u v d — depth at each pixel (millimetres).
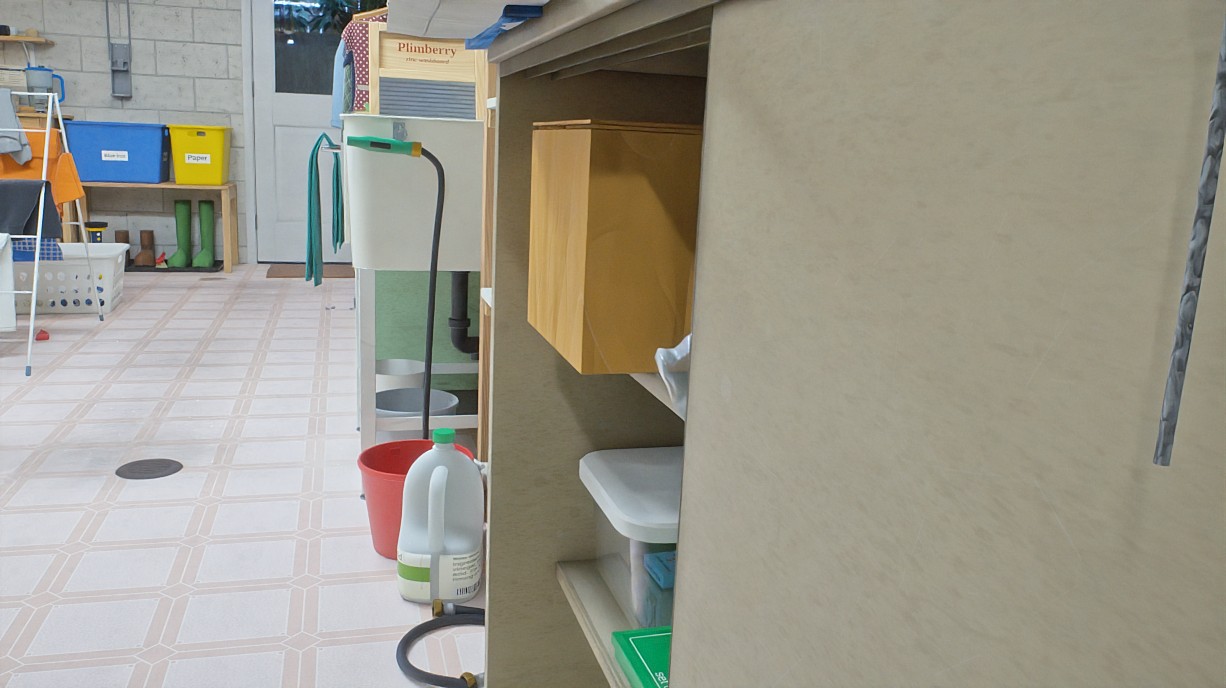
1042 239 209
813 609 315
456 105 2573
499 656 1019
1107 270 191
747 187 362
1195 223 150
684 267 672
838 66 295
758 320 354
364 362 2088
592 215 645
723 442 388
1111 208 190
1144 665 183
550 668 1040
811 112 312
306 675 1443
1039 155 210
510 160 911
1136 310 184
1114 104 189
